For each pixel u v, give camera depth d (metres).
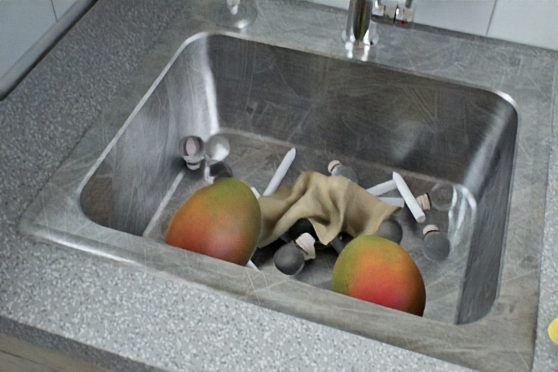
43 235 0.690
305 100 0.977
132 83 0.861
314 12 0.979
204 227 0.799
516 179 0.758
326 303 0.642
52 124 0.812
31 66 0.929
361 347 0.613
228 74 0.990
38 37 0.920
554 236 0.706
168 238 0.817
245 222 0.817
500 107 0.873
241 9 0.970
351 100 0.951
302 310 0.634
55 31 0.964
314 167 1.008
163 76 0.881
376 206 0.930
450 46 0.930
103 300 0.643
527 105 0.847
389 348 0.613
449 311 0.840
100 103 0.839
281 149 1.033
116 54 0.909
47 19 0.930
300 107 0.989
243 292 0.647
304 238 0.856
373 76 0.913
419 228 0.931
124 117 0.819
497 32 0.938
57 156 0.775
